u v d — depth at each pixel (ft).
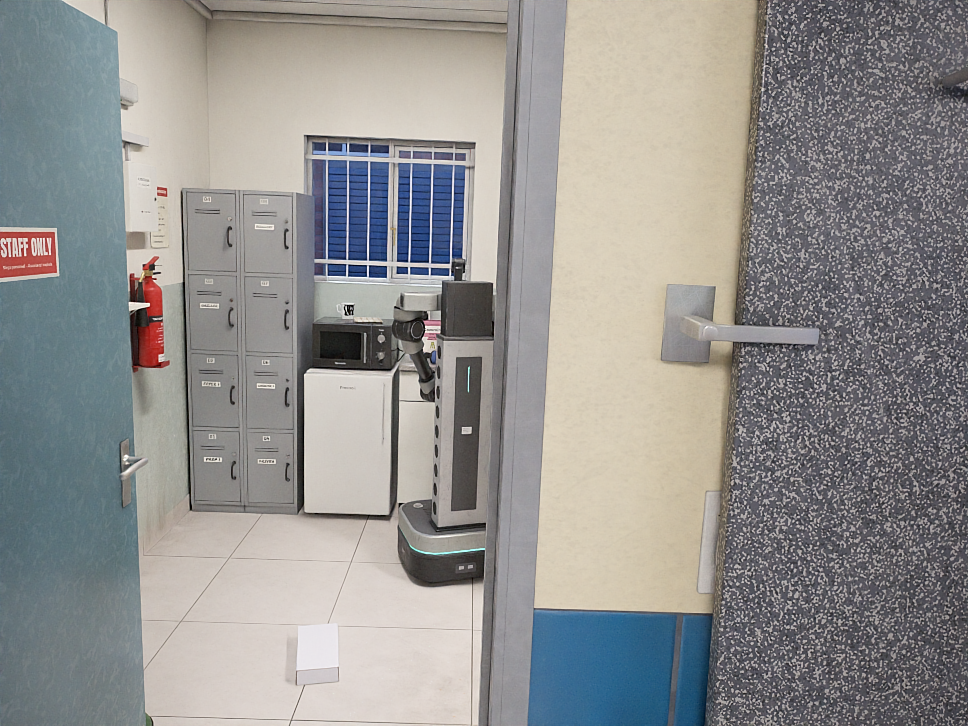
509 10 2.573
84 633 5.623
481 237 14.465
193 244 12.933
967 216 2.305
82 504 5.524
